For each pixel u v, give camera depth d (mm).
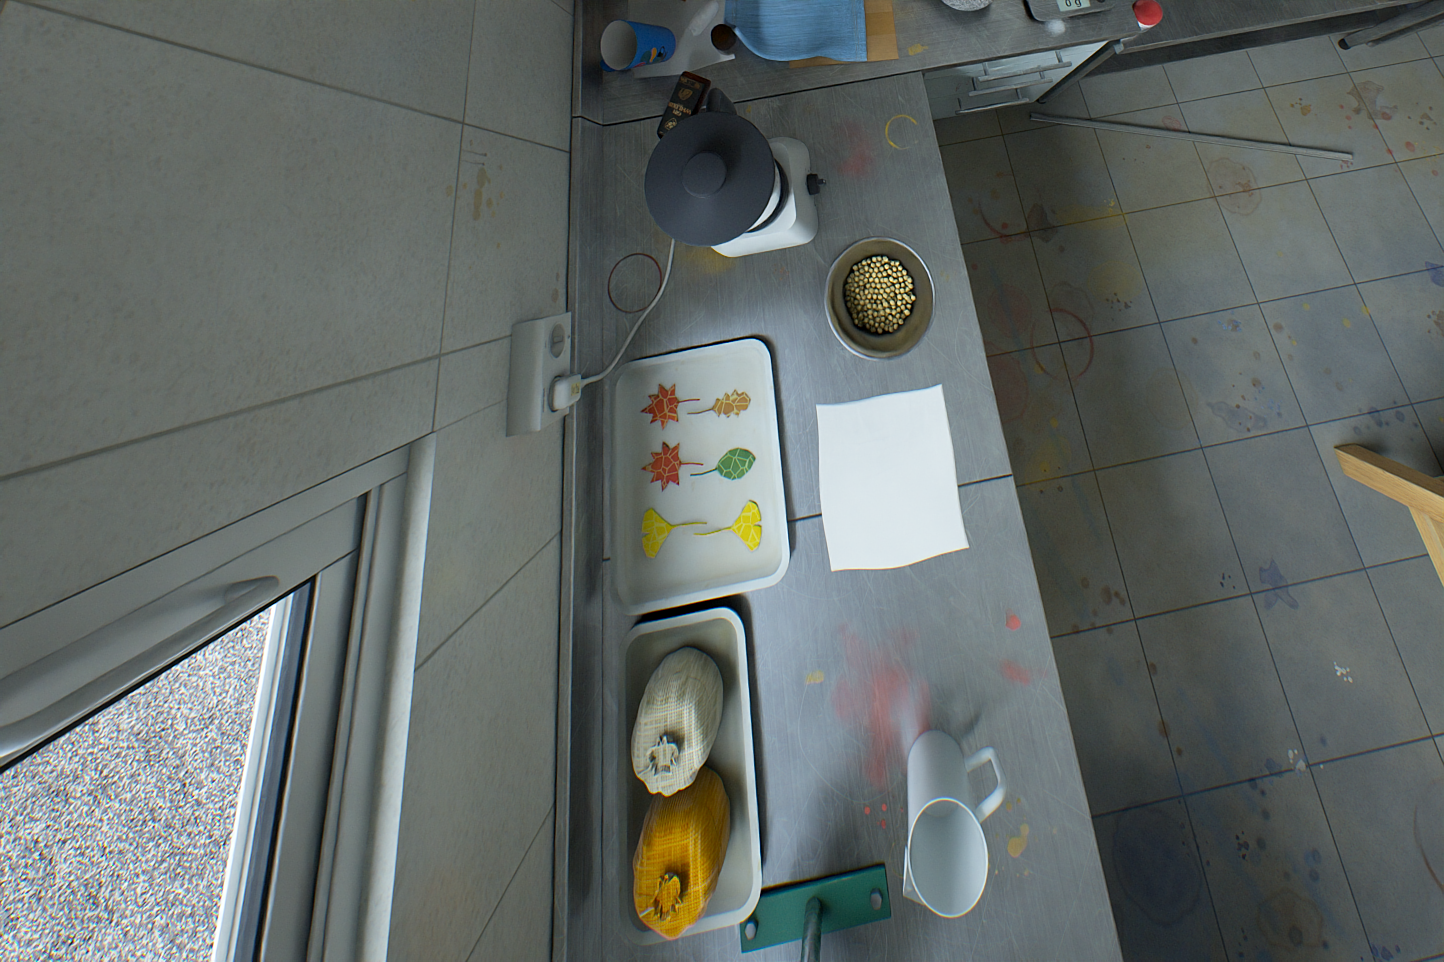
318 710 459
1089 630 1386
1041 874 681
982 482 829
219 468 390
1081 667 1361
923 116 1039
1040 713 734
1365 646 1363
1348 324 1623
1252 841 1246
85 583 319
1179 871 1232
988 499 821
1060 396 1573
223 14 442
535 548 696
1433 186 1762
